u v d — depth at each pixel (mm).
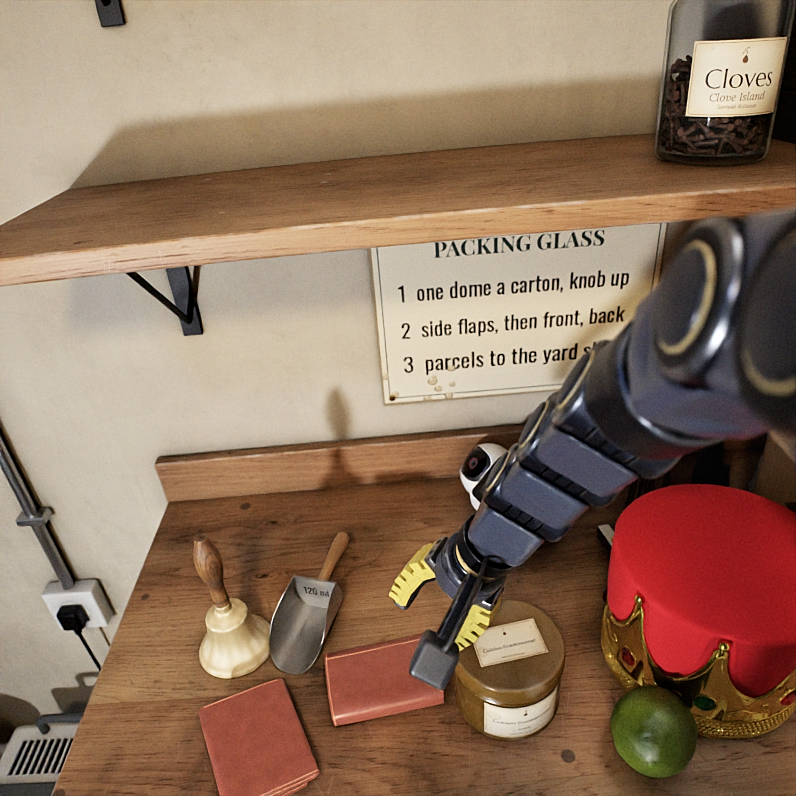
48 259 447
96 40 605
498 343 796
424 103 650
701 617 483
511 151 630
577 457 293
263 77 631
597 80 644
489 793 514
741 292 152
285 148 668
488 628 569
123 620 709
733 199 445
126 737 583
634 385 213
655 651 519
